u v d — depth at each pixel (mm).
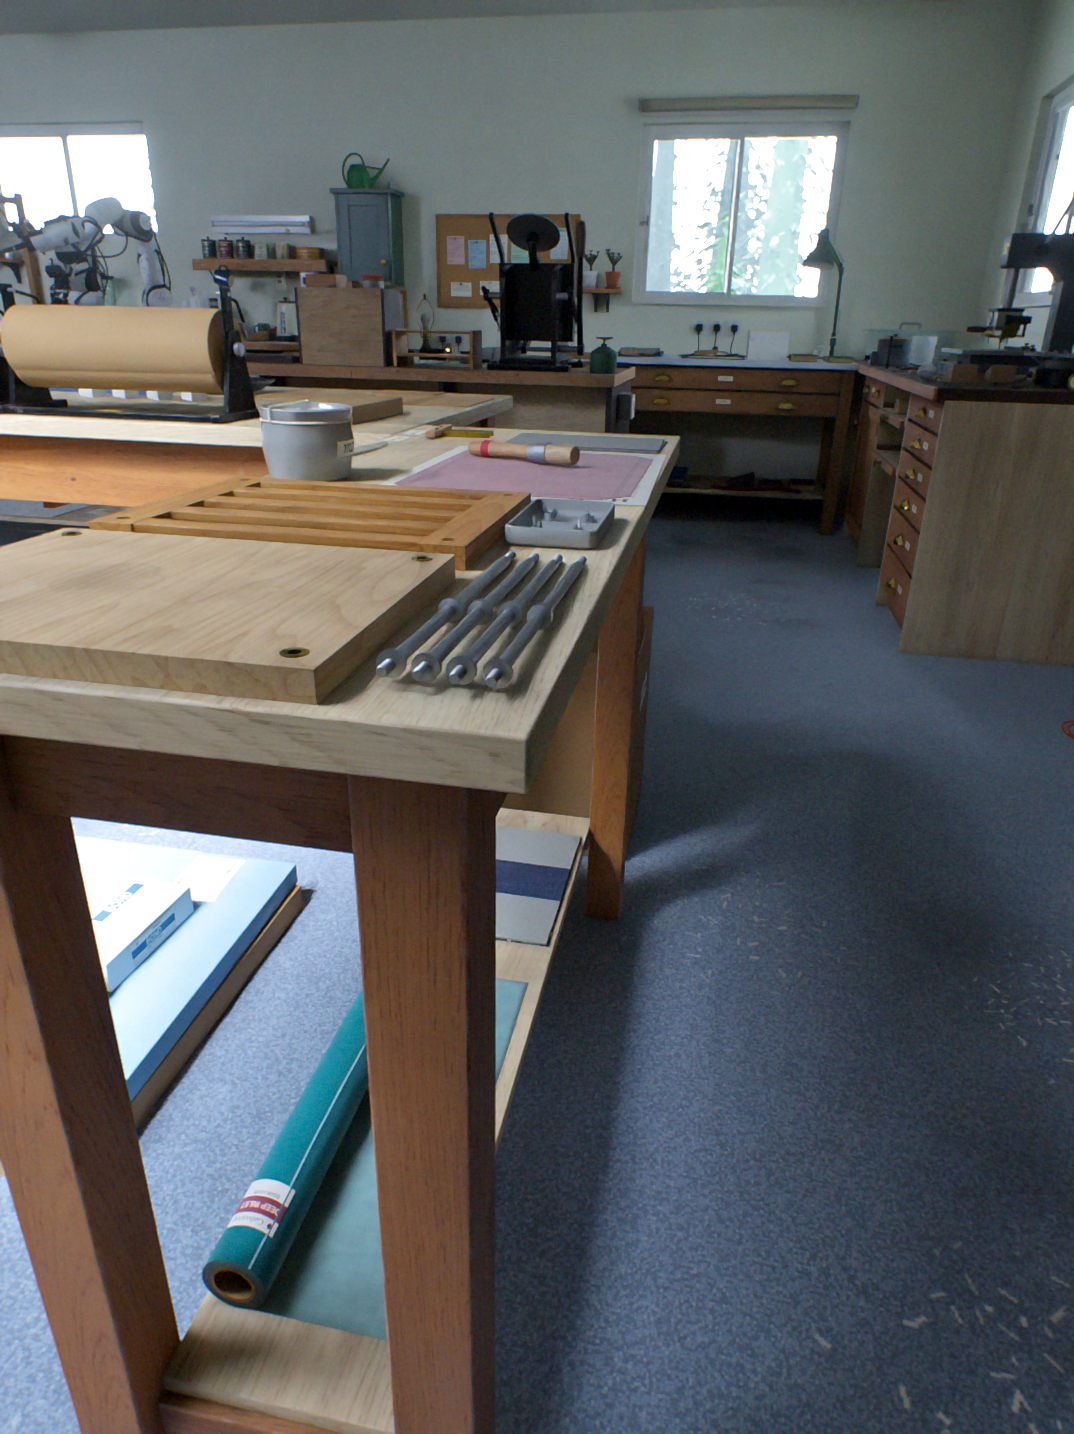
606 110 4955
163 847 1760
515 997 1231
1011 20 4476
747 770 2317
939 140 4717
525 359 3237
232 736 425
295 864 1717
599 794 1621
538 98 4996
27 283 5962
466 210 5281
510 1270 1085
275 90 5237
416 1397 667
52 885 589
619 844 1653
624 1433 928
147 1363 760
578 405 3359
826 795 2202
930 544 3024
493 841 534
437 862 479
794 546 4689
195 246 5660
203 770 513
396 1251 607
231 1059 1383
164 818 532
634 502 908
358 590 535
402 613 527
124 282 5834
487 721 409
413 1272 612
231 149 5404
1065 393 2780
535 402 3385
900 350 4346
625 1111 1307
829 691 2832
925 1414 950
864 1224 1150
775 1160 1236
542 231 3114
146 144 5487
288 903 1679
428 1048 531
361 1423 754
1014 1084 1370
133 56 5315
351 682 449
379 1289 857
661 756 2382
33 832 567
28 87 5494
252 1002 1498
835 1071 1386
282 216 5454
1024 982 1585
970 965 1624
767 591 3883
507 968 1286
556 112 5005
